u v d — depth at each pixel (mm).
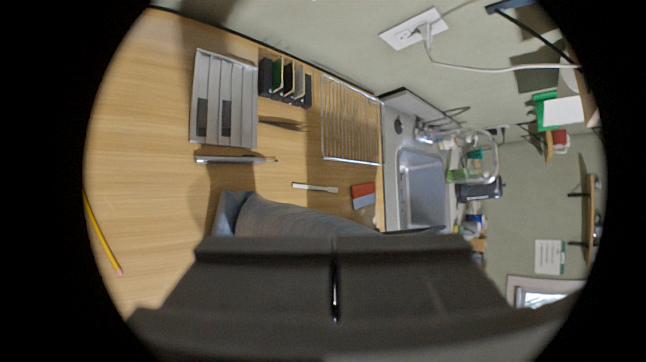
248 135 389
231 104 365
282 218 186
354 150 605
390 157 738
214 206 346
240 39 387
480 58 509
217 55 346
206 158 331
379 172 686
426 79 626
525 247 1475
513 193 1542
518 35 408
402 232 553
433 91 708
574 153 1277
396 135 775
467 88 682
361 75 597
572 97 392
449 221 1117
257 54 412
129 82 263
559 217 1337
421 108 776
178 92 313
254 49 408
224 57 354
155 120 290
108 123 245
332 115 552
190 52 325
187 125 322
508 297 1515
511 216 1547
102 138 239
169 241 295
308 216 166
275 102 437
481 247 1528
